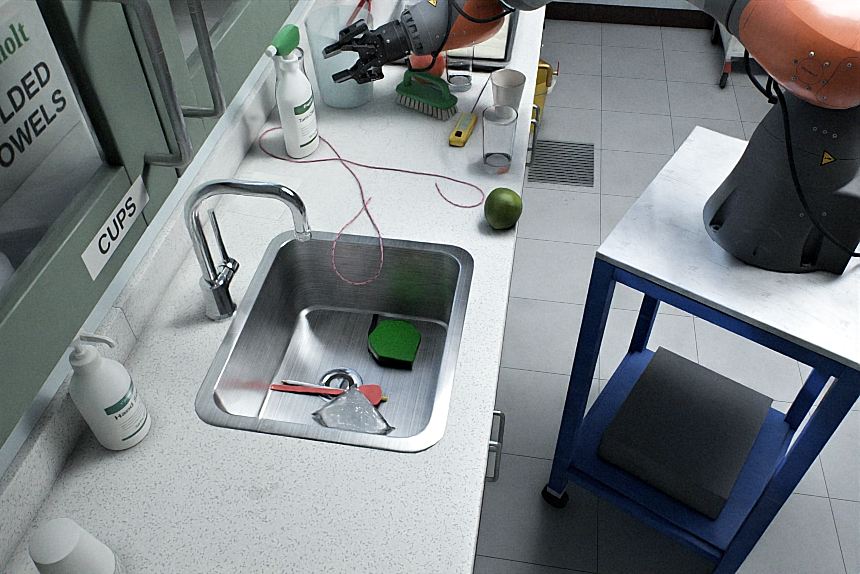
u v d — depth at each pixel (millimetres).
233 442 1033
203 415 1064
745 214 1217
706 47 3650
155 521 951
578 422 1626
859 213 1147
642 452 1671
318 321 1420
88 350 928
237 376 1174
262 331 1262
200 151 1353
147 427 1039
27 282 439
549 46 3679
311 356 1359
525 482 1975
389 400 1286
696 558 1821
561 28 3813
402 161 1498
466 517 949
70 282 475
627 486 1722
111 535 938
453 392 1089
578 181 2893
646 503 1691
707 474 1629
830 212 1165
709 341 2313
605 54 3614
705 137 1503
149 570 905
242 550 922
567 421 1635
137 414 1007
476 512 954
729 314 1178
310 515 954
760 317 1154
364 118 1612
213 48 642
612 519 1897
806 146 1121
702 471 1634
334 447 1025
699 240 1283
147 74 539
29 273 444
